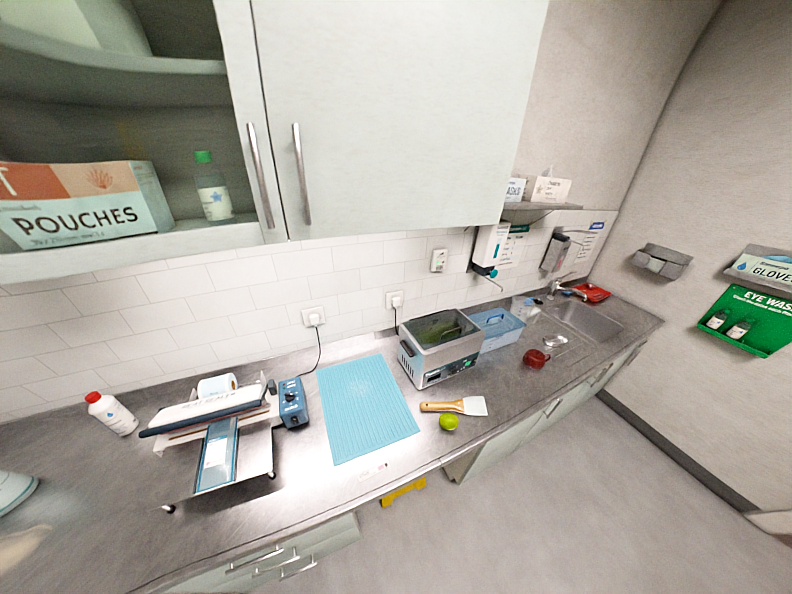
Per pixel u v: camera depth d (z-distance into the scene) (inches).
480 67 15.86
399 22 12.50
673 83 41.10
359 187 17.38
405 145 17.05
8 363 20.31
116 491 20.16
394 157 17.22
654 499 47.23
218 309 28.51
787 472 38.41
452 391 34.70
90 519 18.09
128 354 25.88
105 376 25.73
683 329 50.07
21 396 22.29
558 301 59.39
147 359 27.36
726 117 36.87
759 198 35.73
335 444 27.21
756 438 40.83
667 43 34.82
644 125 44.41
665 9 30.98
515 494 50.26
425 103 15.92
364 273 35.22
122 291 22.36
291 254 29.04
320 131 14.33
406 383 35.70
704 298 45.48
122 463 22.45
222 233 15.03
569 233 52.91
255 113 12.35
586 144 40.27
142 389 28.83
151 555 16.69
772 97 32.96
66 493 19.48
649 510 45.45
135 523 18.31
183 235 13.99
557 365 39.73
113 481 20.85
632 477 51.85
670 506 45.75
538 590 35.89
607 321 53.99
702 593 34.83
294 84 12.35
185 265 24.22
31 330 19.83
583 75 31.90
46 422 24.75
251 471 21.66
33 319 19.49
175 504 20.15
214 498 21.18
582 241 57.51
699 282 45.84
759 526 42.24
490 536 43.50
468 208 22.71
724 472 45.65
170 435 23.67
